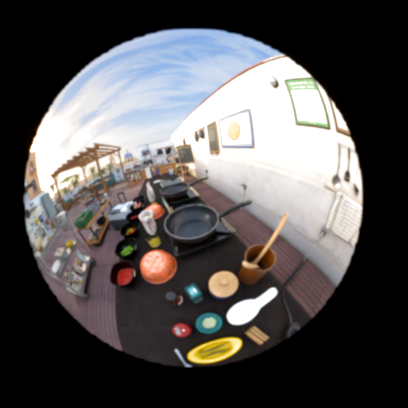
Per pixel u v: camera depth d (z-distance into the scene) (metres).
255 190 1.663
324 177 0.482
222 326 0.176
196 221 0.691
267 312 0.167
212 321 0.199
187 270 0.448
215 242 0.527
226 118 1.692
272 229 1.410
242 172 1.868
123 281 0.355
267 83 0.569
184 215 0.722
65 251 0.559
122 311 0.210
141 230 0.766
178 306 0.280
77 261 0.828
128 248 0.561
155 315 0.232
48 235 0.359
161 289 0.356
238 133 1.585
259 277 0.269
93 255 1.231
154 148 7.421
